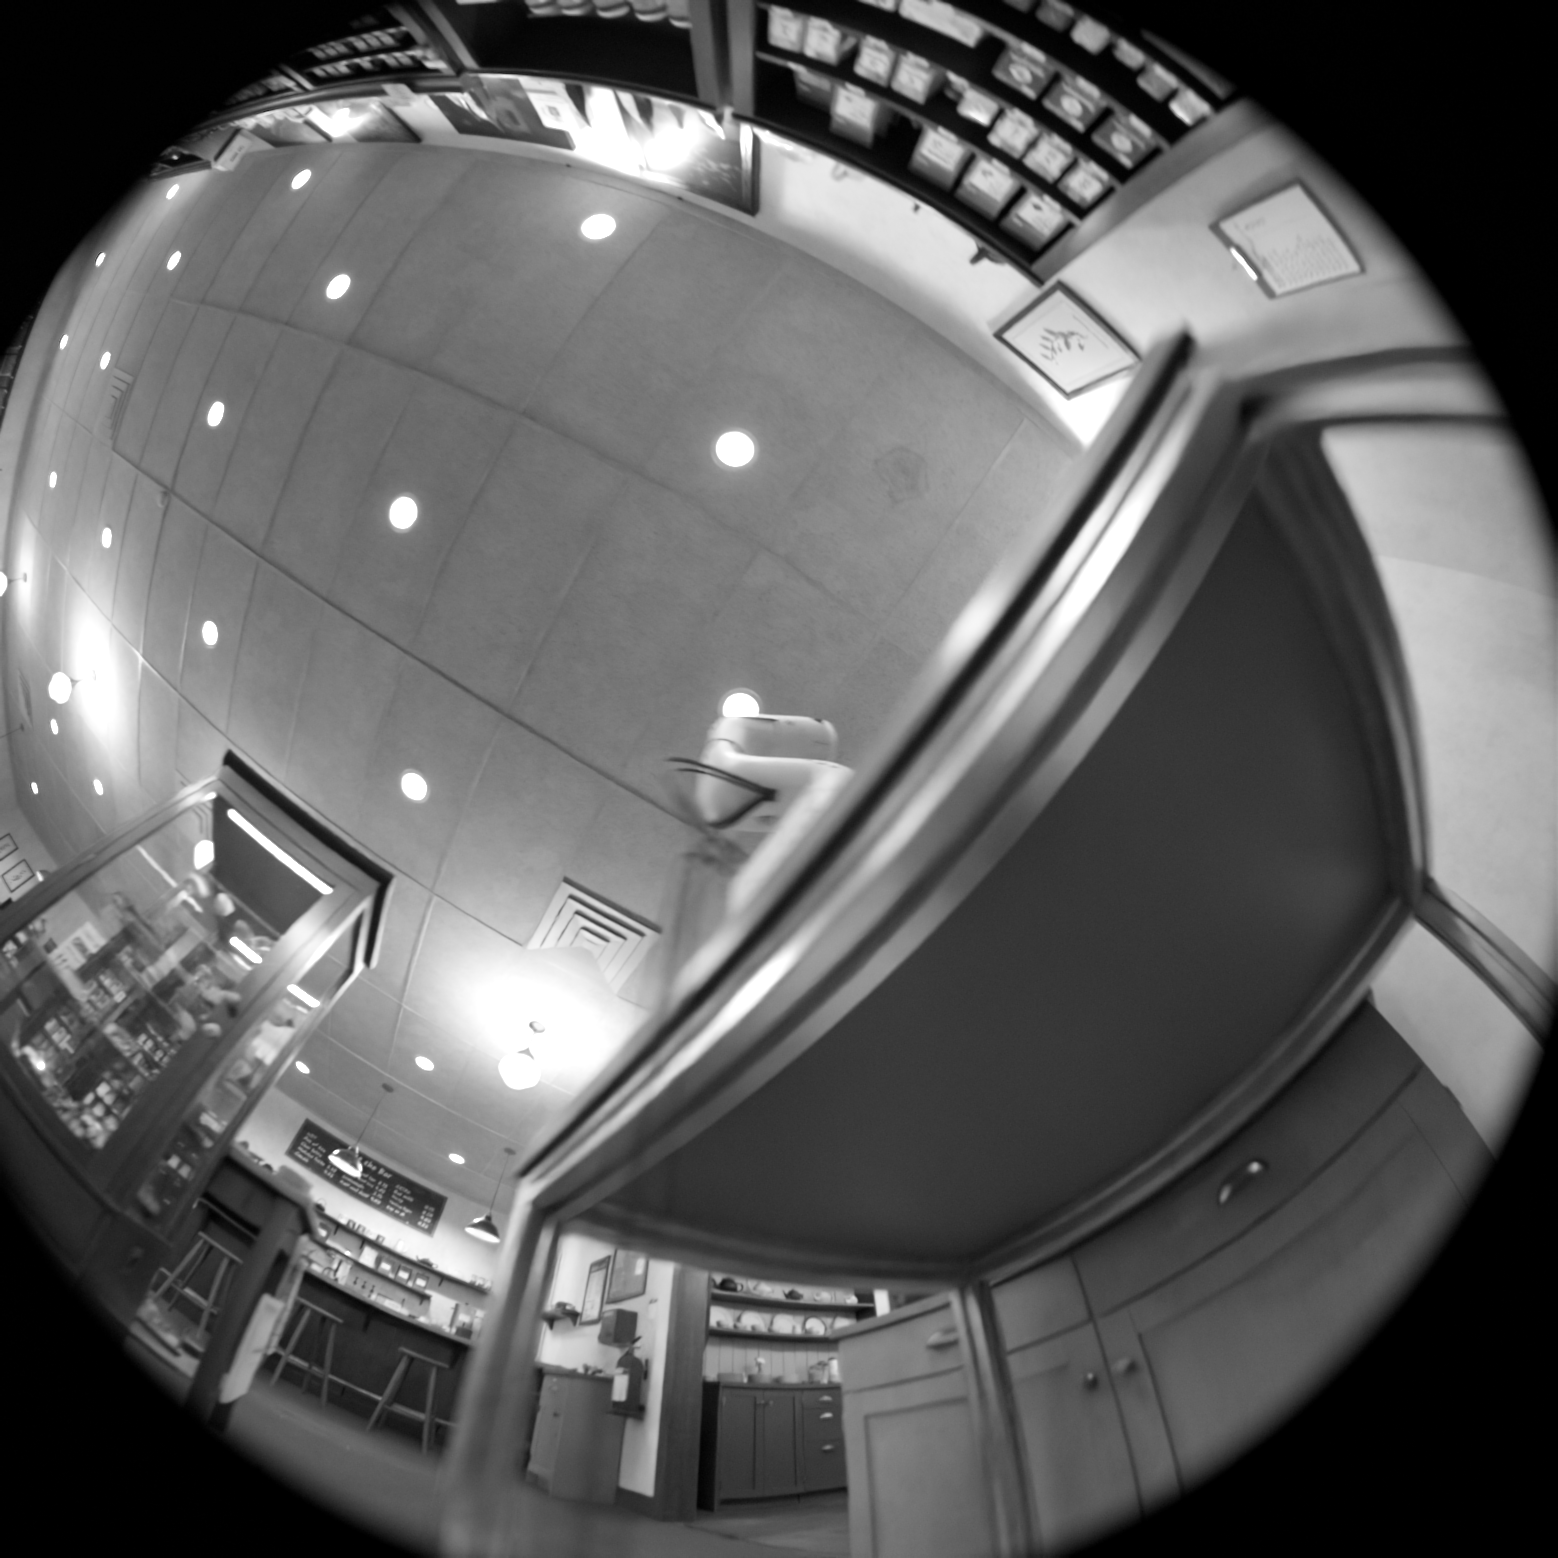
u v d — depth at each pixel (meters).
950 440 1.843
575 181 1.335
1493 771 0.339
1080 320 1.052
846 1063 0.353
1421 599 0.589
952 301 1.384
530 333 1.667
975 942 0.310
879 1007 0.330
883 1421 0.517
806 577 2.080
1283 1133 0.388
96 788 2.532
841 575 2.079
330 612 2.111
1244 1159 0.421
